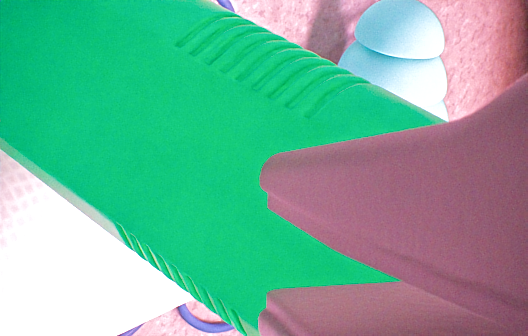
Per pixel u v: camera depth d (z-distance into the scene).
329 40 0.273
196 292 0.127
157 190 0.127
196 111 0.124
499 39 0.322
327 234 0.059
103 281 0.173
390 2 0.259
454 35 0.307
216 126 0.122
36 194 0.164
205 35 0.126
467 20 0.308
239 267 0.119
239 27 0.126
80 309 0.171
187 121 0.124
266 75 0.119
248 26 0.126
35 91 0.142
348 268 0.110
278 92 0.118
